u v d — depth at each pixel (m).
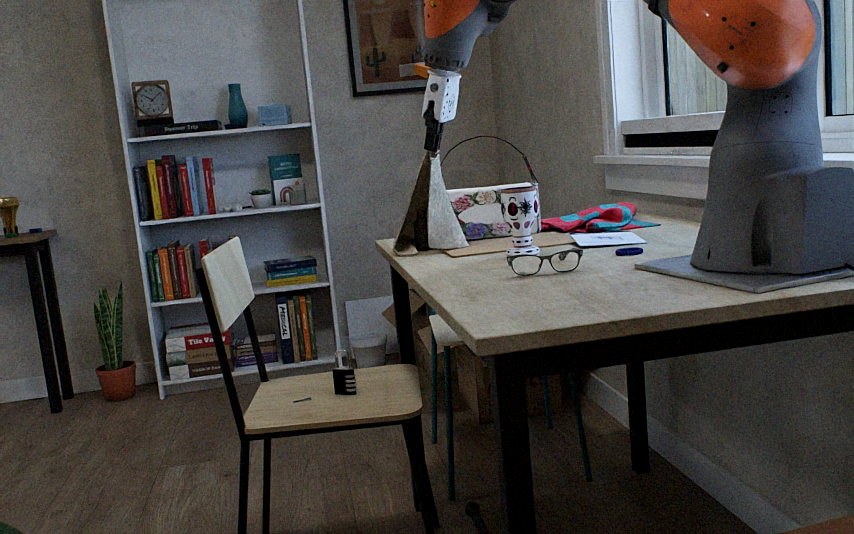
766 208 1.254
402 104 3.928
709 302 1.137
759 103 1.316
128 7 3.632
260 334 3.927
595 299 1.225
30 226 3.703
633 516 2.137
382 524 2.224
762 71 1.214
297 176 3.784
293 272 3.690
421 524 2.203
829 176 1.205
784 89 1.300
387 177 3.961
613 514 2.158
